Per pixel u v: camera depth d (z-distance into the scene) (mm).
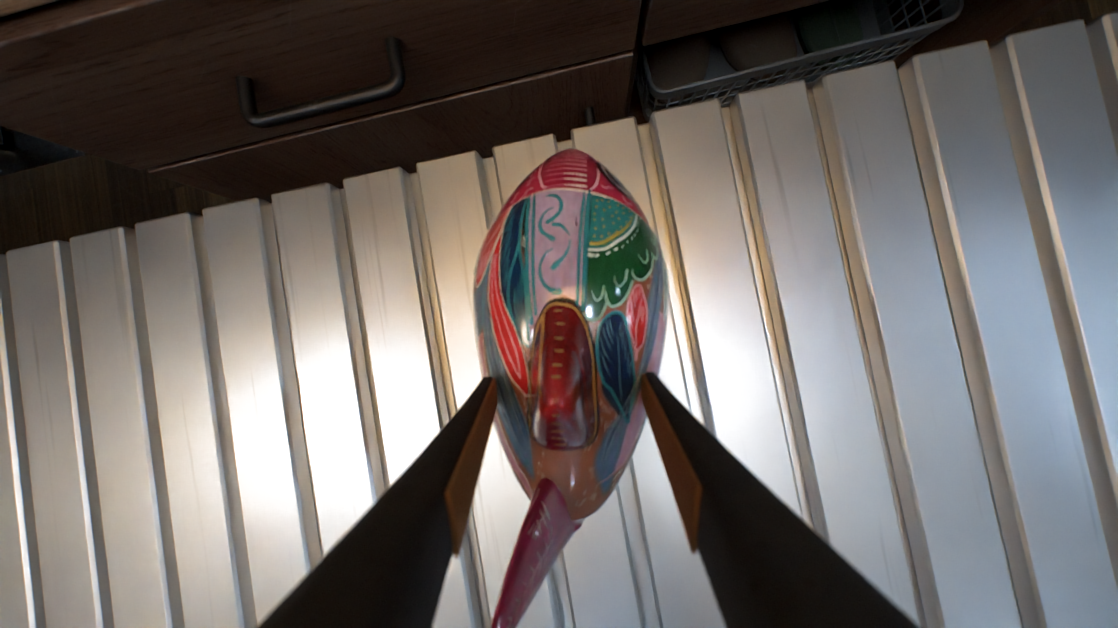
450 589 210
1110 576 183
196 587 223
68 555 230
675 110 208
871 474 193
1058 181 190
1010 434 189
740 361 201
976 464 189
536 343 132
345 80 300
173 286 230
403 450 215
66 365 235
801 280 199
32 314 238
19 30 219
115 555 228
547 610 205
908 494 195
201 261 234
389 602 61
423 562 72
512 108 382
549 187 147
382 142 398
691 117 207
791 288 200
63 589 230
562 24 286
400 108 352
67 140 307
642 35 320
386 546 70
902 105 198
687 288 205
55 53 232
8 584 233
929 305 194
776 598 59
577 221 138
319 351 221
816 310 198
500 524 209
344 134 371
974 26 489
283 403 222
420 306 217
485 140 434
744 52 566
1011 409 189
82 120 289
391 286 218
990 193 193
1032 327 189
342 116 344
